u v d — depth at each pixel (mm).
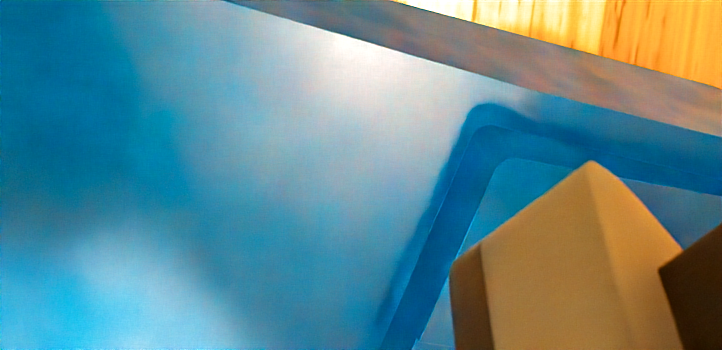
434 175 113
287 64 108
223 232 112
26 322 113
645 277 62
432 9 337
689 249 65
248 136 110
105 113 108
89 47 106
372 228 114
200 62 107
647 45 320
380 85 110
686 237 116
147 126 108
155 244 112
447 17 119
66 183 109
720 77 317
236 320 115
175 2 105
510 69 114
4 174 108
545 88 113
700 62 317
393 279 116
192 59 107
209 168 110
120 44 106
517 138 111
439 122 111
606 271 59
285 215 113
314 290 115
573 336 57
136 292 113
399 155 112
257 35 107
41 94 107
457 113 111
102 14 105
